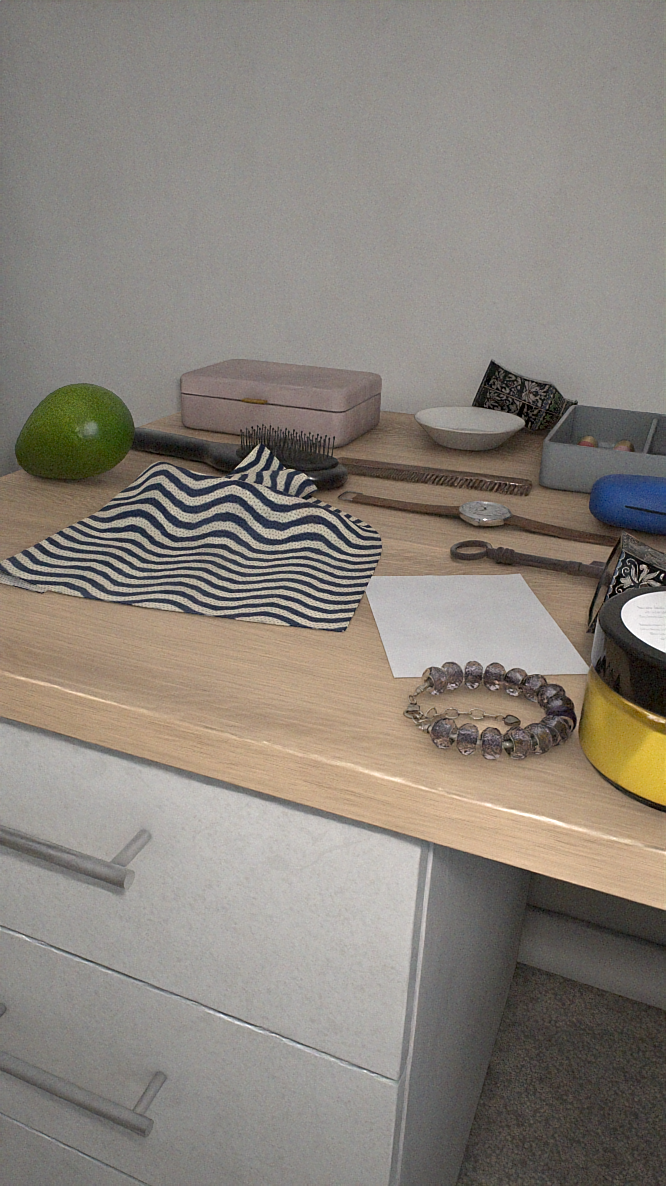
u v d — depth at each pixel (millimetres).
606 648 345
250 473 671
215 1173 577
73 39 999
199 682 429
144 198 1037
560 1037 1117
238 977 494
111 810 484
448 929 530
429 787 358
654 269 857
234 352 1065
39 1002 583
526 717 408
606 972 1172
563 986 1191
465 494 719
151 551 580
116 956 531
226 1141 558
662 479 635
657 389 896
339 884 438
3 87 1054
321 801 382
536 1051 1098
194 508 606
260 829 445
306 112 929
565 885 1165
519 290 912
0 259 1147
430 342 968
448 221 914
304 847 438
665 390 894
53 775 492
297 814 431
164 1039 544
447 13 845
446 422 899
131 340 1115
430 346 970
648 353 887
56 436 677
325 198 955
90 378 1161
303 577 548
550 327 914
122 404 701
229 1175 571
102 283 1101
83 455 684
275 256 1001
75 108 1029
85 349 1147
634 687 332
